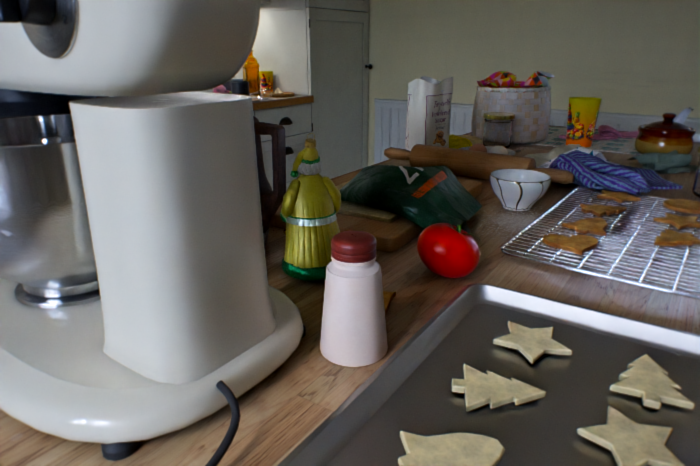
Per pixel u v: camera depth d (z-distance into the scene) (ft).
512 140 4.712
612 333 1.612
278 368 1.460
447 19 9.741
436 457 1.099
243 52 1.160
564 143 4.753
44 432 1.177
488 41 9.432
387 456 1.140
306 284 1.974
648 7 7.940
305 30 9.230
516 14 9.033
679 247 2.176
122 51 0.976
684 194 3.148
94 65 1.011
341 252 1.393
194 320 1.200
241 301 1.312
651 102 8.269
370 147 11.526
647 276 1.899
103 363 1.280
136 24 0.948
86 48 0.997
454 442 1.140
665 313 1.753
